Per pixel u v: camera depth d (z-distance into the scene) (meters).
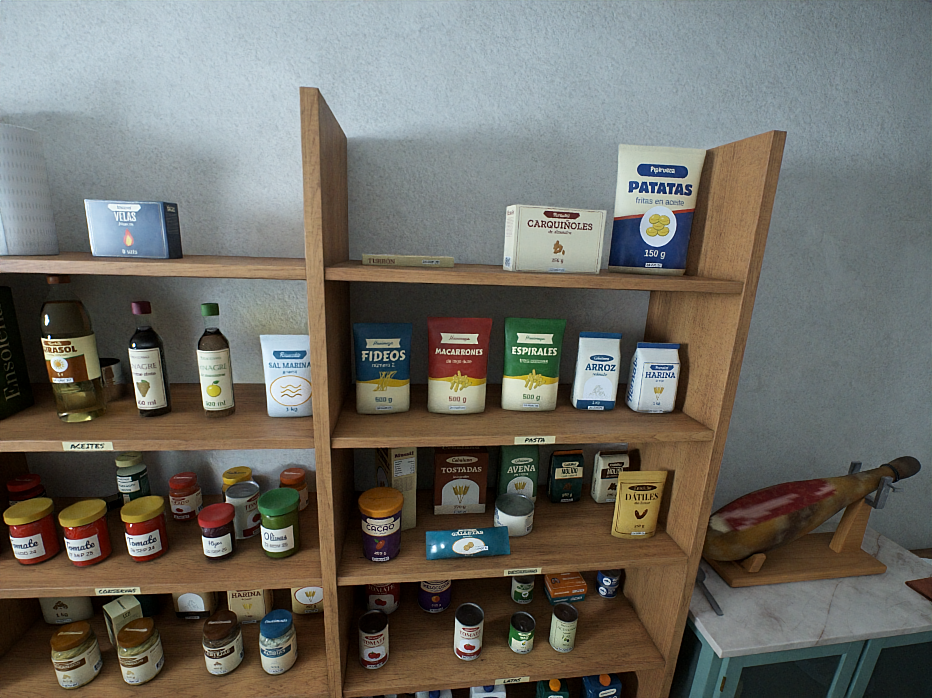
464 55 0.999
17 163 0.744
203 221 1.018
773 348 1.299
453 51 0.994
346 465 1.054
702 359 0.975
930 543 1.607
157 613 1.160
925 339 1.365
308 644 1.100
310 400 0.910
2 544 0.940
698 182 0.930
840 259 1.253
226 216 1.021
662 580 1.115
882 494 1.206
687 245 0.955
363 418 0.925
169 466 1.156
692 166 0.920
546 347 0.969
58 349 0.791
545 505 1.196
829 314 1.295
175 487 1.032
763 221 0.823
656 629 1.136
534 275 0.798
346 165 1.001
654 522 1.069
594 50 1.030
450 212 1.084
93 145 0.949
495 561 0.975
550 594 1.259
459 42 0.991
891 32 1.105
